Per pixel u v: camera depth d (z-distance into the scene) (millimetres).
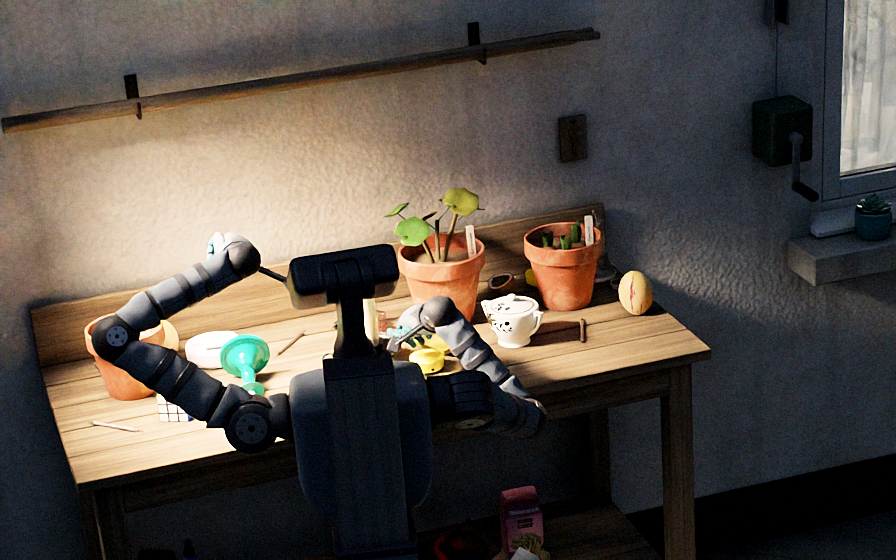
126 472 3383
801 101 4130
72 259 3789
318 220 3930
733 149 4191
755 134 4171
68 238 3770
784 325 4411
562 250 3819
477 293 4024
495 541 4030
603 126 4065
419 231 3781
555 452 4337
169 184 3796
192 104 3700
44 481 3949
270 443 3141
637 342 3741
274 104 3805
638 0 3981
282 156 3852
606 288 4003
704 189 4205
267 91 3735
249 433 3125
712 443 4470
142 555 3894
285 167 3863
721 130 4163
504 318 3708
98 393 3695
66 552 4027
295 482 4144
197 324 3898
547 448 4326
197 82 3737
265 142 3829
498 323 3720
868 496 4675
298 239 3931
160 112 3735
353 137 3887
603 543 4158
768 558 4544
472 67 3915
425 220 4010
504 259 4075
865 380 4546
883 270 4282
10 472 3917
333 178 3906
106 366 3615
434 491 4270
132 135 3734
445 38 3872
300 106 3825
